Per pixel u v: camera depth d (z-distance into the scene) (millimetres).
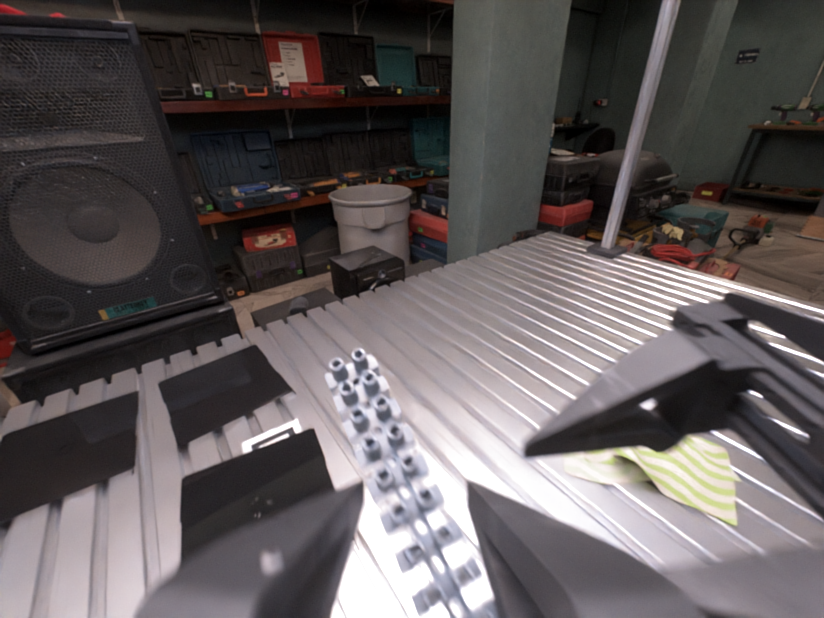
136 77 699
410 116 3200
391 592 250
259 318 1399
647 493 301
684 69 2890
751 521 278
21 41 600
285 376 449
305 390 443
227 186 2507
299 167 2760
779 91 4100
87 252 763
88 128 689
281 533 82
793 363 139
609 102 4408
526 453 138
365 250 1578
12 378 739
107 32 651
